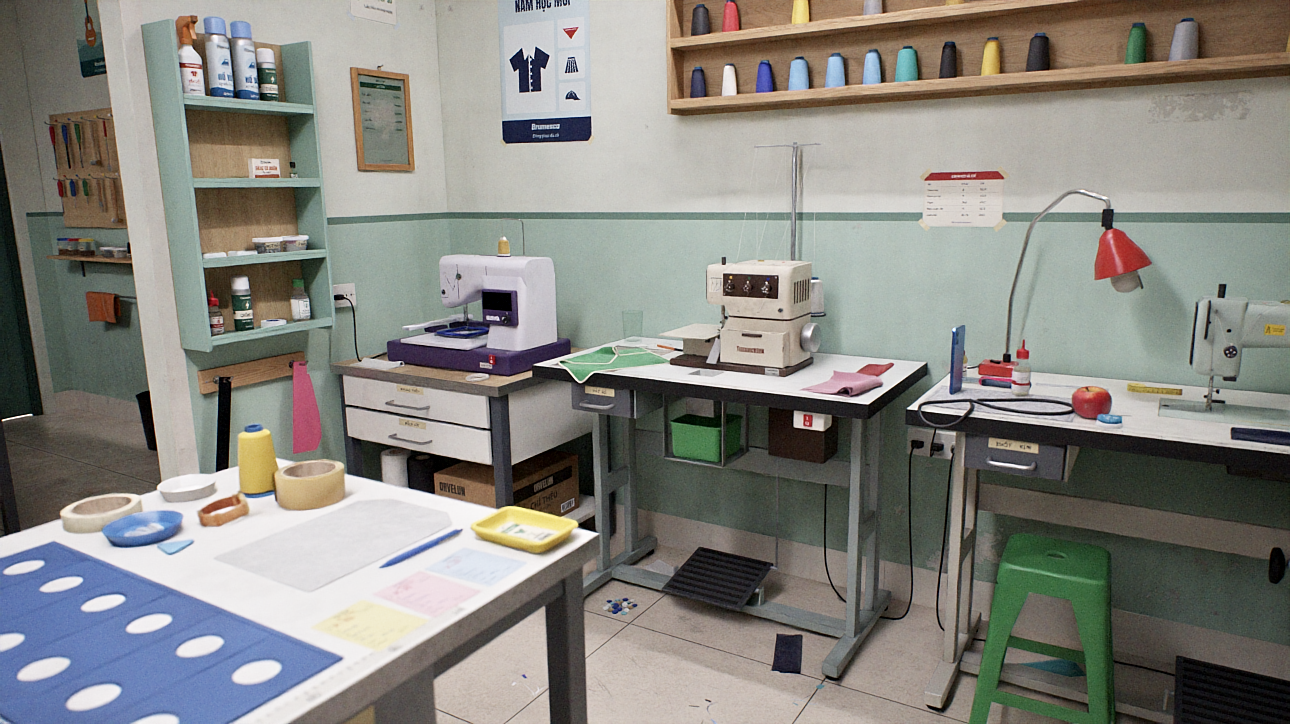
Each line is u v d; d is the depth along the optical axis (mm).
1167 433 1734
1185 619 2245
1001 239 2318
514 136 3118
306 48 2607
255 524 1229
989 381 2152
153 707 788
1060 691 2108
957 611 2185
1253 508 2123
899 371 2349
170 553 1127
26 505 3597
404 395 2736
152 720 773
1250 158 2004
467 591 1011
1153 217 2125
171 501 1323
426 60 3190
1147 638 2299
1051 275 2269
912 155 2401
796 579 2804
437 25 3218
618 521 3177
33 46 4760
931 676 2239
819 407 2066
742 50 2598
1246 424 1783
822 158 2537
